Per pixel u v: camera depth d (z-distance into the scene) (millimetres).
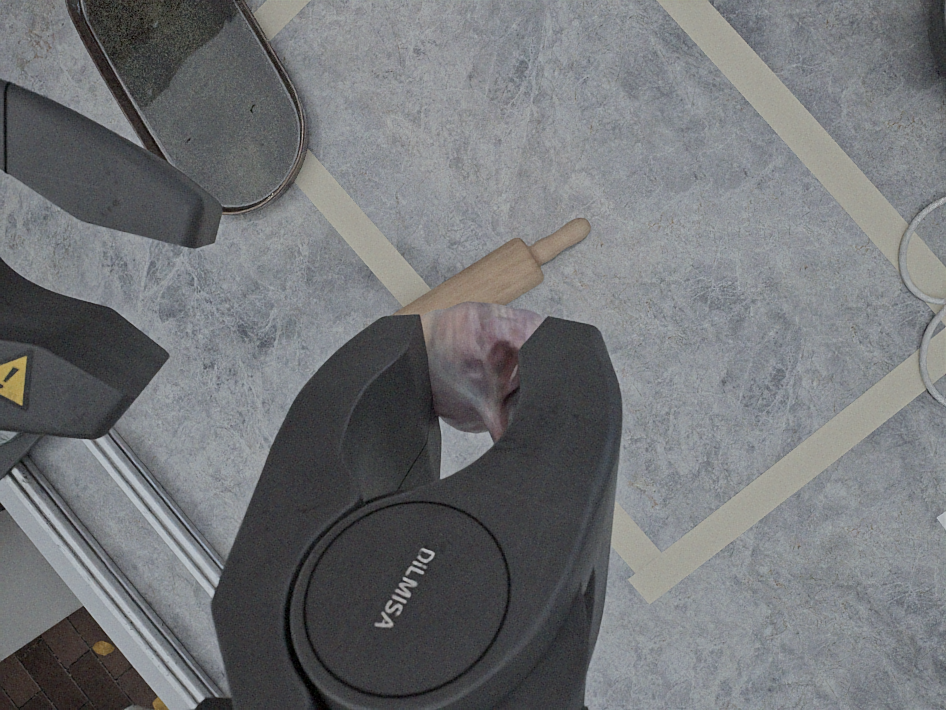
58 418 155
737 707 505
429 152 509
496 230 506
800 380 481
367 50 510
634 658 514
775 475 488
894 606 482
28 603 1272
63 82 550
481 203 506
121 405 162
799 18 463
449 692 94
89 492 575
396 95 509
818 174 469
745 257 480
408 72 507
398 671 97
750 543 495
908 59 454
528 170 499
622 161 488
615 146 488
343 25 511
